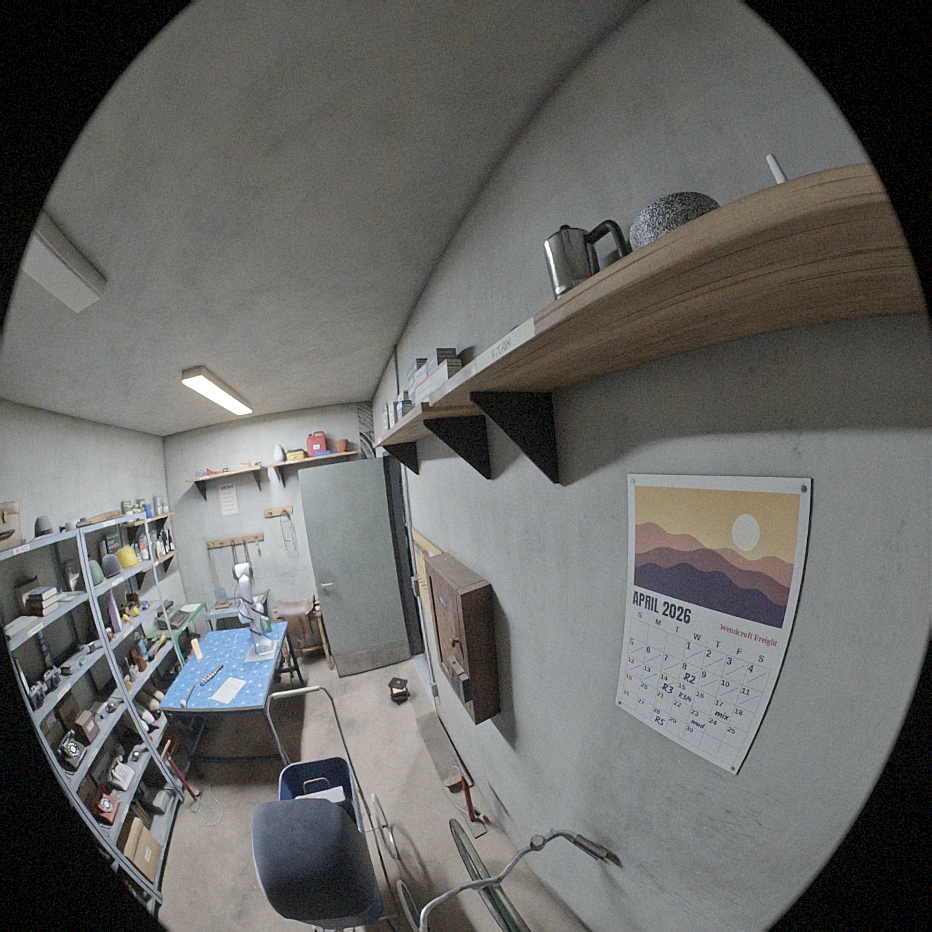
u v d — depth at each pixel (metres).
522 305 0.617
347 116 0.356
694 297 0.158
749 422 0.231
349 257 0.885
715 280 0.127
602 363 0.366
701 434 0.299
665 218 0.177
